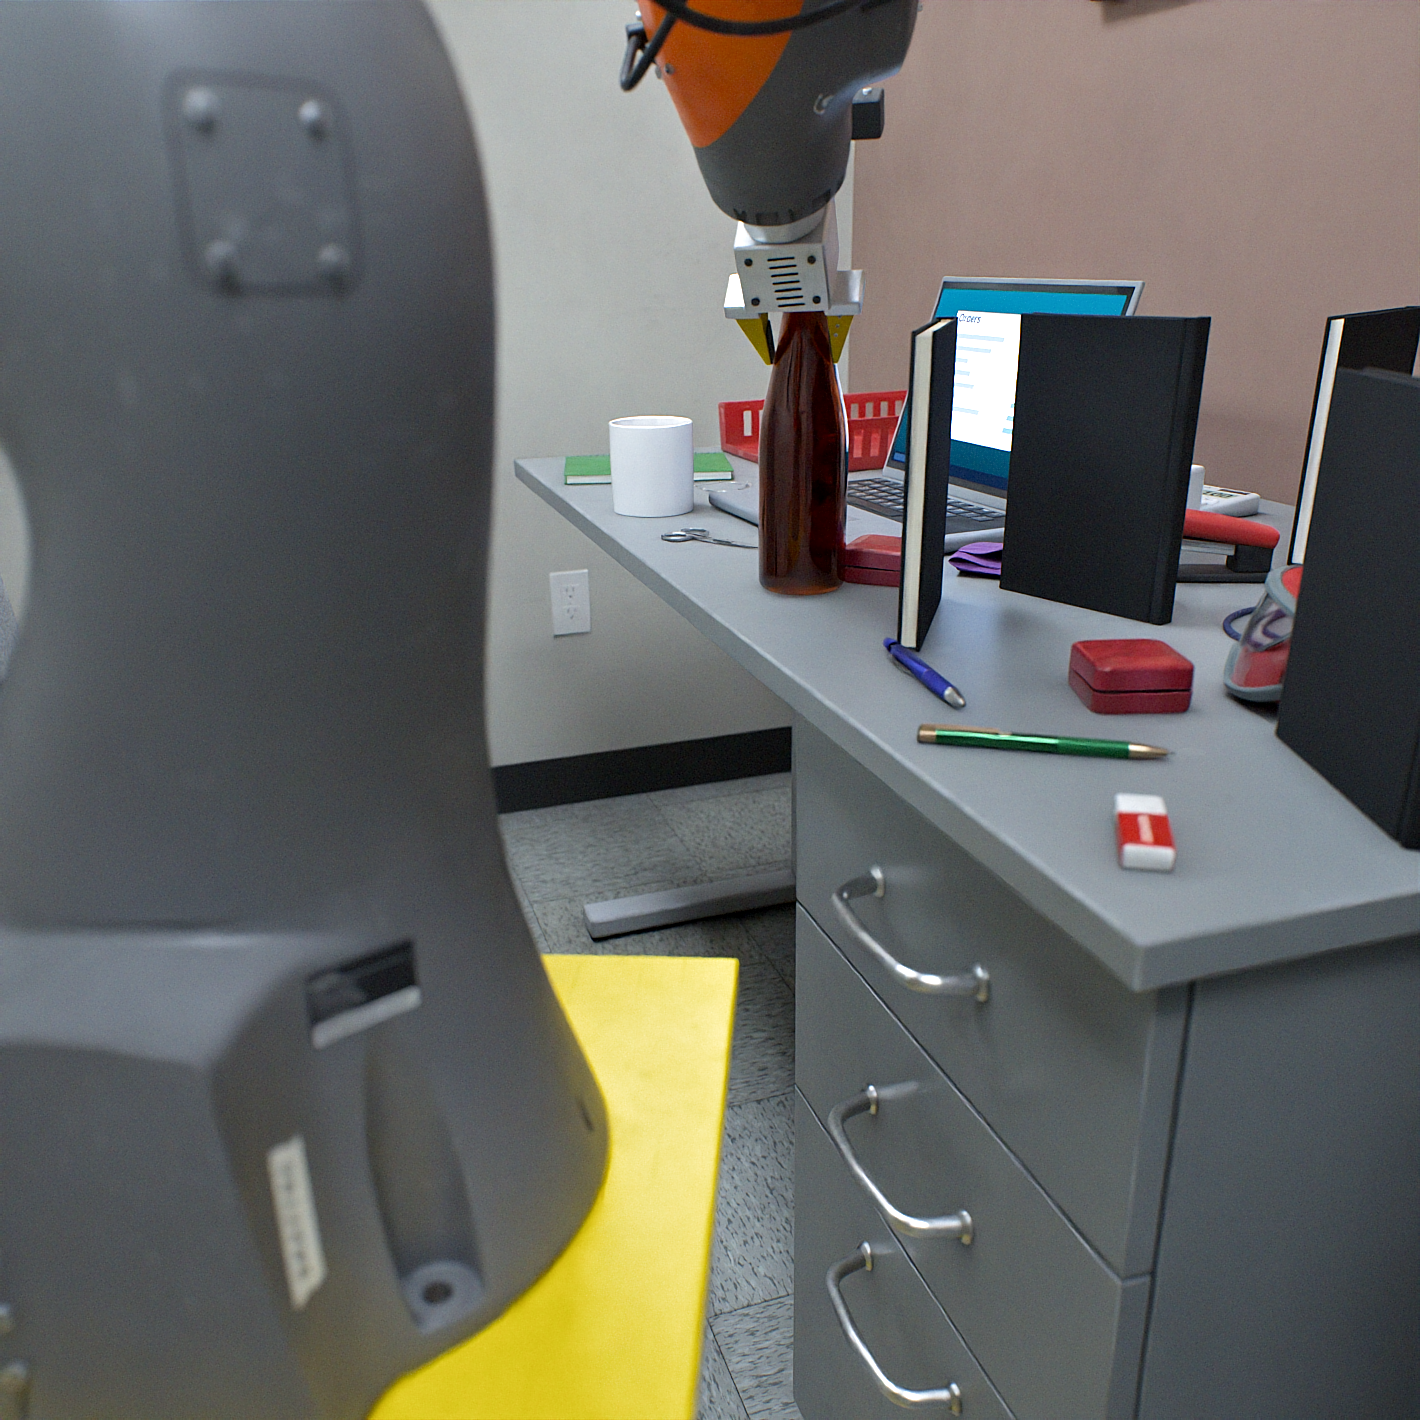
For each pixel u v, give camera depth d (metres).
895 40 0.749
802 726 0.911
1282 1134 0.614
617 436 1.354
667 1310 0.442
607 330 2.180
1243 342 1.402
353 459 0.332
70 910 0.379
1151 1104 0.580
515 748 2.392
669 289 2.190
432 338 0.337
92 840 0.368
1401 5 1.177
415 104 0.324
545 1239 0.457
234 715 0.352
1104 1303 0.633
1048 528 1.010
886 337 2.184
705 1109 0.542
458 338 0.346
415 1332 0.419
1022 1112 0.684
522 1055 0.460
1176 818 0.639
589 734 2.430
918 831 0.755
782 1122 1.565
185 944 0.378
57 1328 0.370
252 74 0.294
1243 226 1.381
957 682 0.841
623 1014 0.609
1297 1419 0.700
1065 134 1.651
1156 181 1.501
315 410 0.320
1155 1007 0.560
